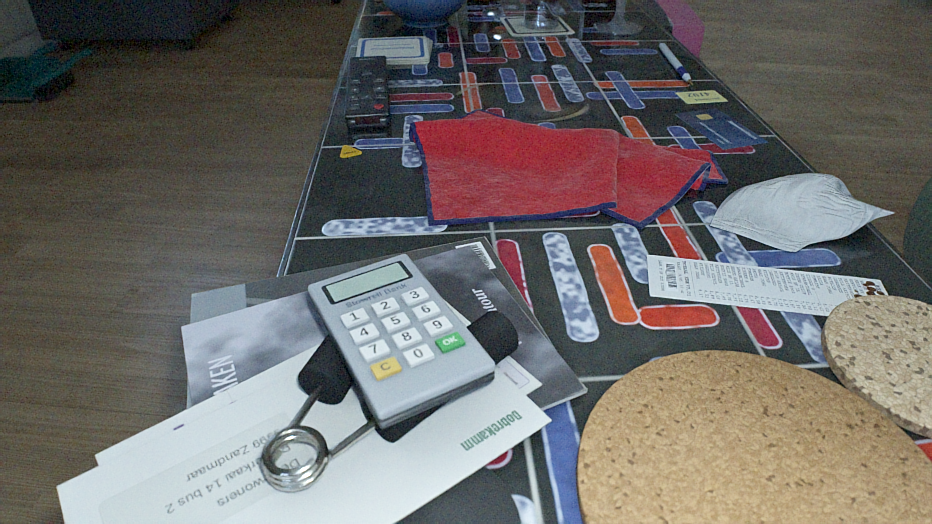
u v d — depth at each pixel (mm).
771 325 381
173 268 1068
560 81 713
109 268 1068
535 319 381
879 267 428
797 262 433
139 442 301
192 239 1138
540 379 337
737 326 380
